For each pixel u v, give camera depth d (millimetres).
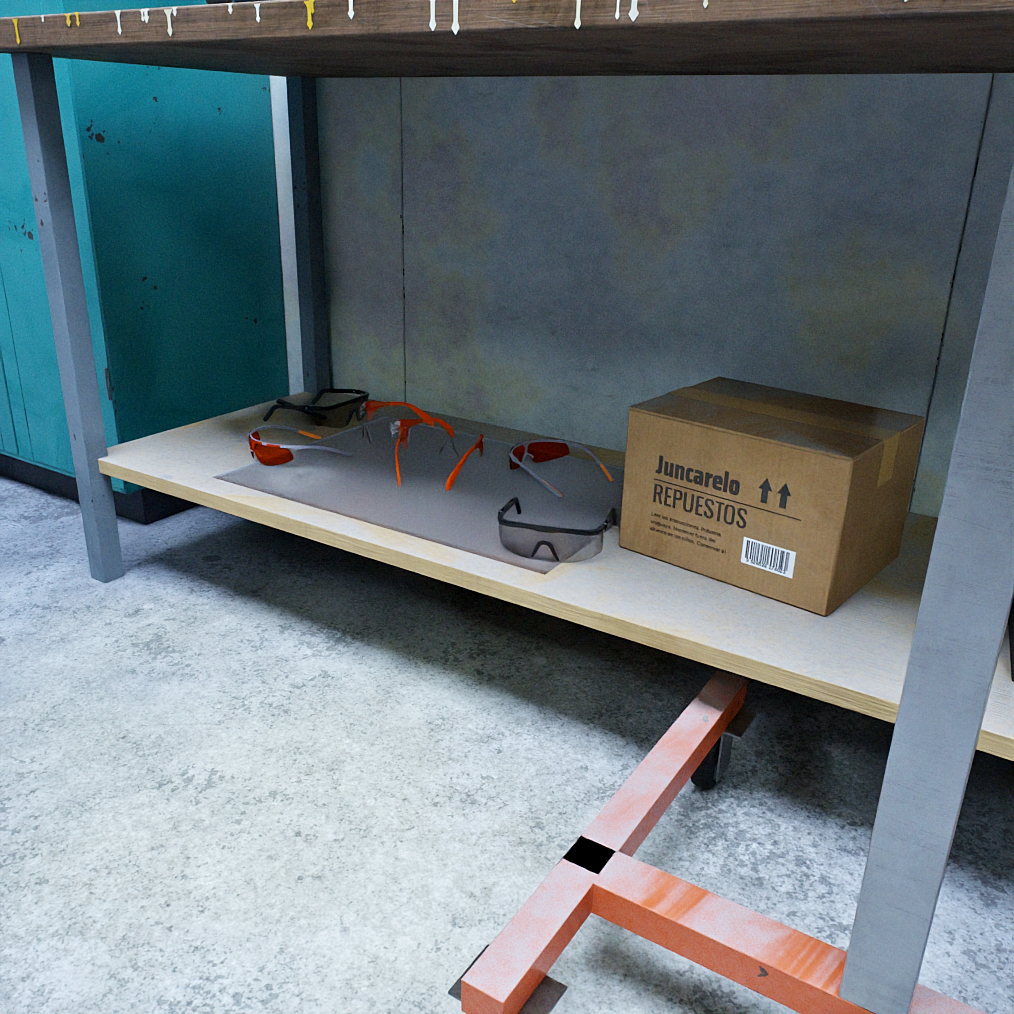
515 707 1329
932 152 1318
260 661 1426
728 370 1572
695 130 1483
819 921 979
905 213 1359
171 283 1810
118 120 1644
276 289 2041
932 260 1359
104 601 1592
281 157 1951
